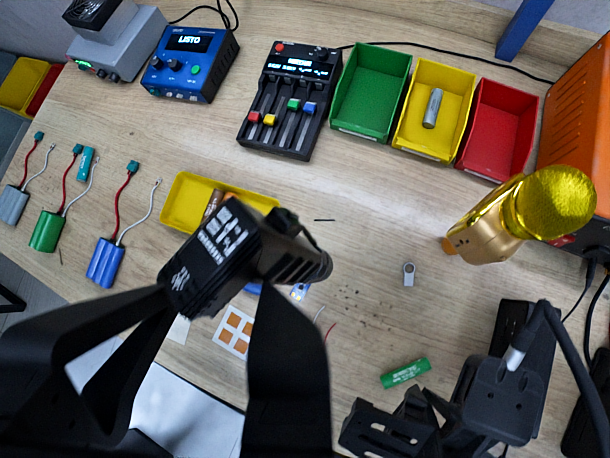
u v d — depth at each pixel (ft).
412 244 1.288
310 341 0.242
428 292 1.236
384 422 0.677
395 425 0.669
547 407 1.051
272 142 1.386
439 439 0.594
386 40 1.525
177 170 1.534
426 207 1.311
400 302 1.245
